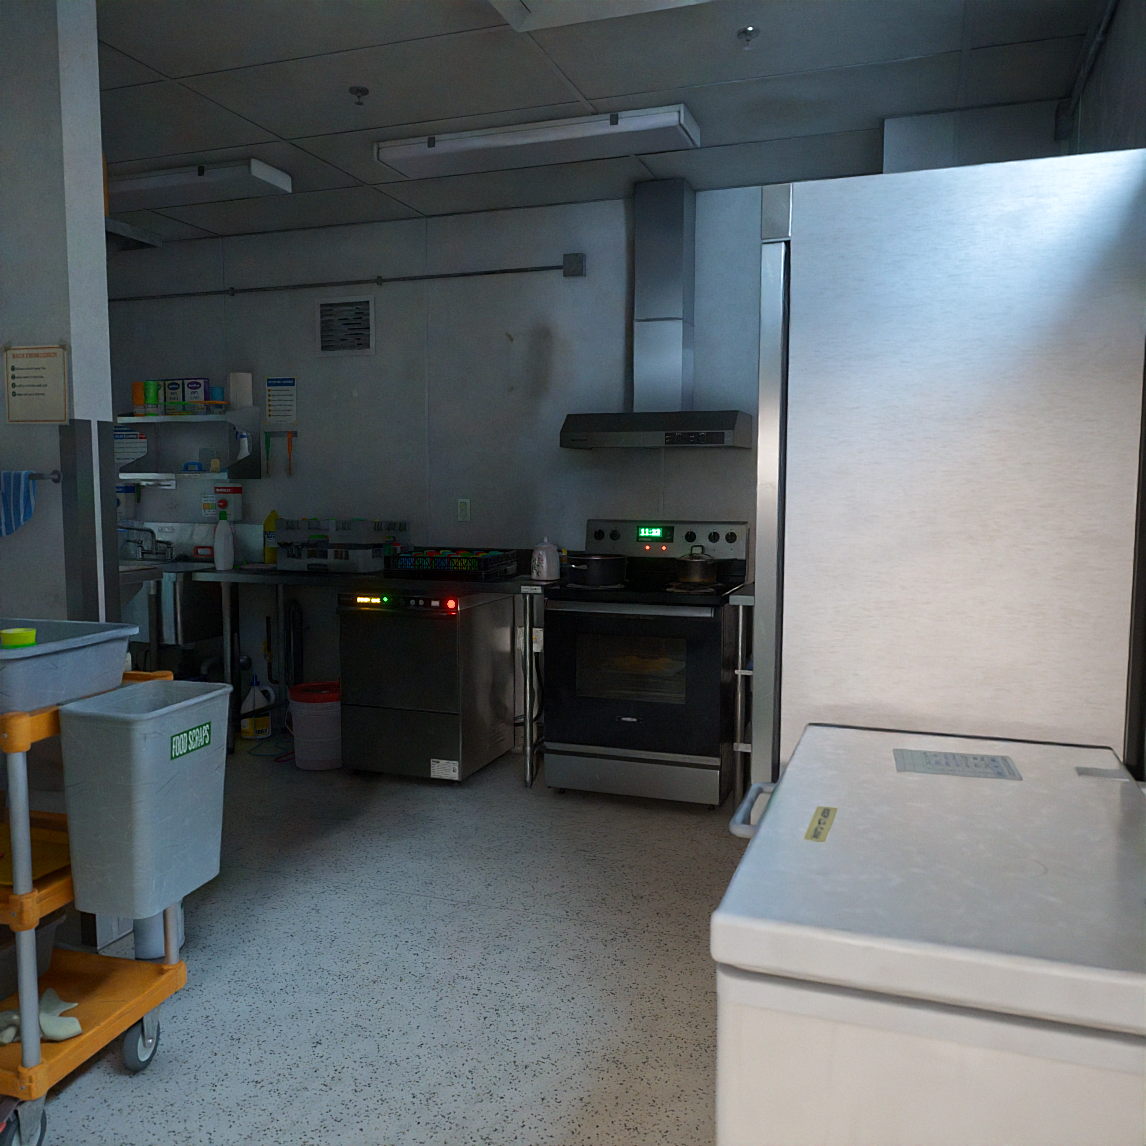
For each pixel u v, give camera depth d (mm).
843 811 1480
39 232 2400
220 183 4100
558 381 4748
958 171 1922
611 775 4147
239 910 3130
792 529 2085
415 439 5028
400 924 3034
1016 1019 1037
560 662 4178
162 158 4013
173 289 5442
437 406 4971
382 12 2769
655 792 4089
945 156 3505
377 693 4469
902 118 3541
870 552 2037
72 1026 2044
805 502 2072
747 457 4480
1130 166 1826
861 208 1986
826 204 2008
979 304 1930
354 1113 2126
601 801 4207
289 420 5263
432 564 4435
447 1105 2153
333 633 5287
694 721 4006
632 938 2944
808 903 1156
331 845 3691
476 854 3605
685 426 4135
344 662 4513
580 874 3423
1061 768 1706
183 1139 2040
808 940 1091
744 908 1142
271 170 4101
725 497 4529
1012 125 3426
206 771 2076
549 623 4179
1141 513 2048
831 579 2067
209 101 3409
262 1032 2437
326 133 3733
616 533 4602
